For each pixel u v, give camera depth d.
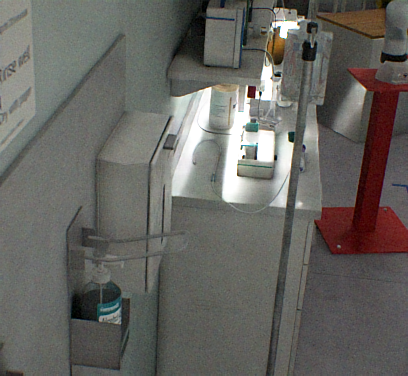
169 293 2.720
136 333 2.294
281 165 2.807
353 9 9.096
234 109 3.082
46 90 1.128
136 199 1.472
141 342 2.423
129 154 1.469
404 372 3.171
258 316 2.719
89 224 1.452
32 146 1.057
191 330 2.780
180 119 2.862
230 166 2.773
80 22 1.281
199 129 3.083
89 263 1.487
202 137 3.008
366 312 3.547
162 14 2.164
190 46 2.618
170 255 2.649
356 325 3.450
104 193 1.475
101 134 1.476
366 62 5.200
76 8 1.247
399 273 3.875
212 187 2.607
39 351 1.192
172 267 2.670
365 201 4.129
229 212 2.547
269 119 3.091
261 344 2.771
